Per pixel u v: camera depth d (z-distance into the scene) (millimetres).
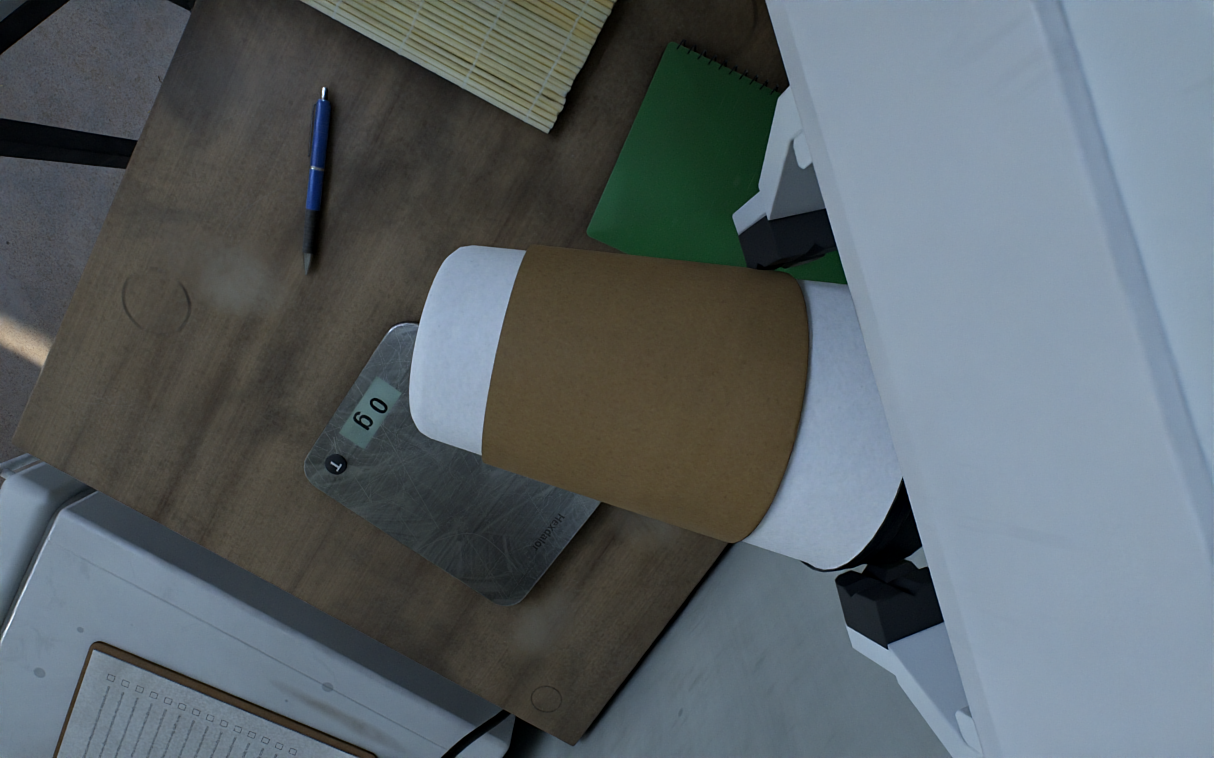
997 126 58
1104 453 56
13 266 1397
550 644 547
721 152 437
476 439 121
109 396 504
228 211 467
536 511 498
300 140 454
